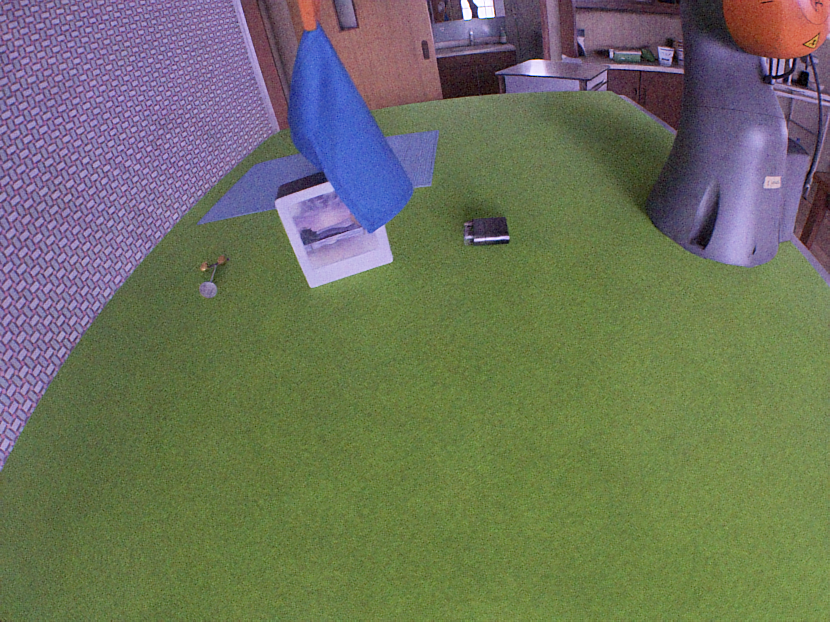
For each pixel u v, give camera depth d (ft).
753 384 0.929
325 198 1.491
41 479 1.062
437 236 1.865
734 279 1.281
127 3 1.869
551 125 2.895
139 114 2.279
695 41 1.124
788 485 0.660
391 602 0.737
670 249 1.498
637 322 1.242
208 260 2.160
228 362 1.457
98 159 1.947
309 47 1.144
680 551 0.665
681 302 1.262
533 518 0.843
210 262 2.134
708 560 0.619
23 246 1.414
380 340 1.411
